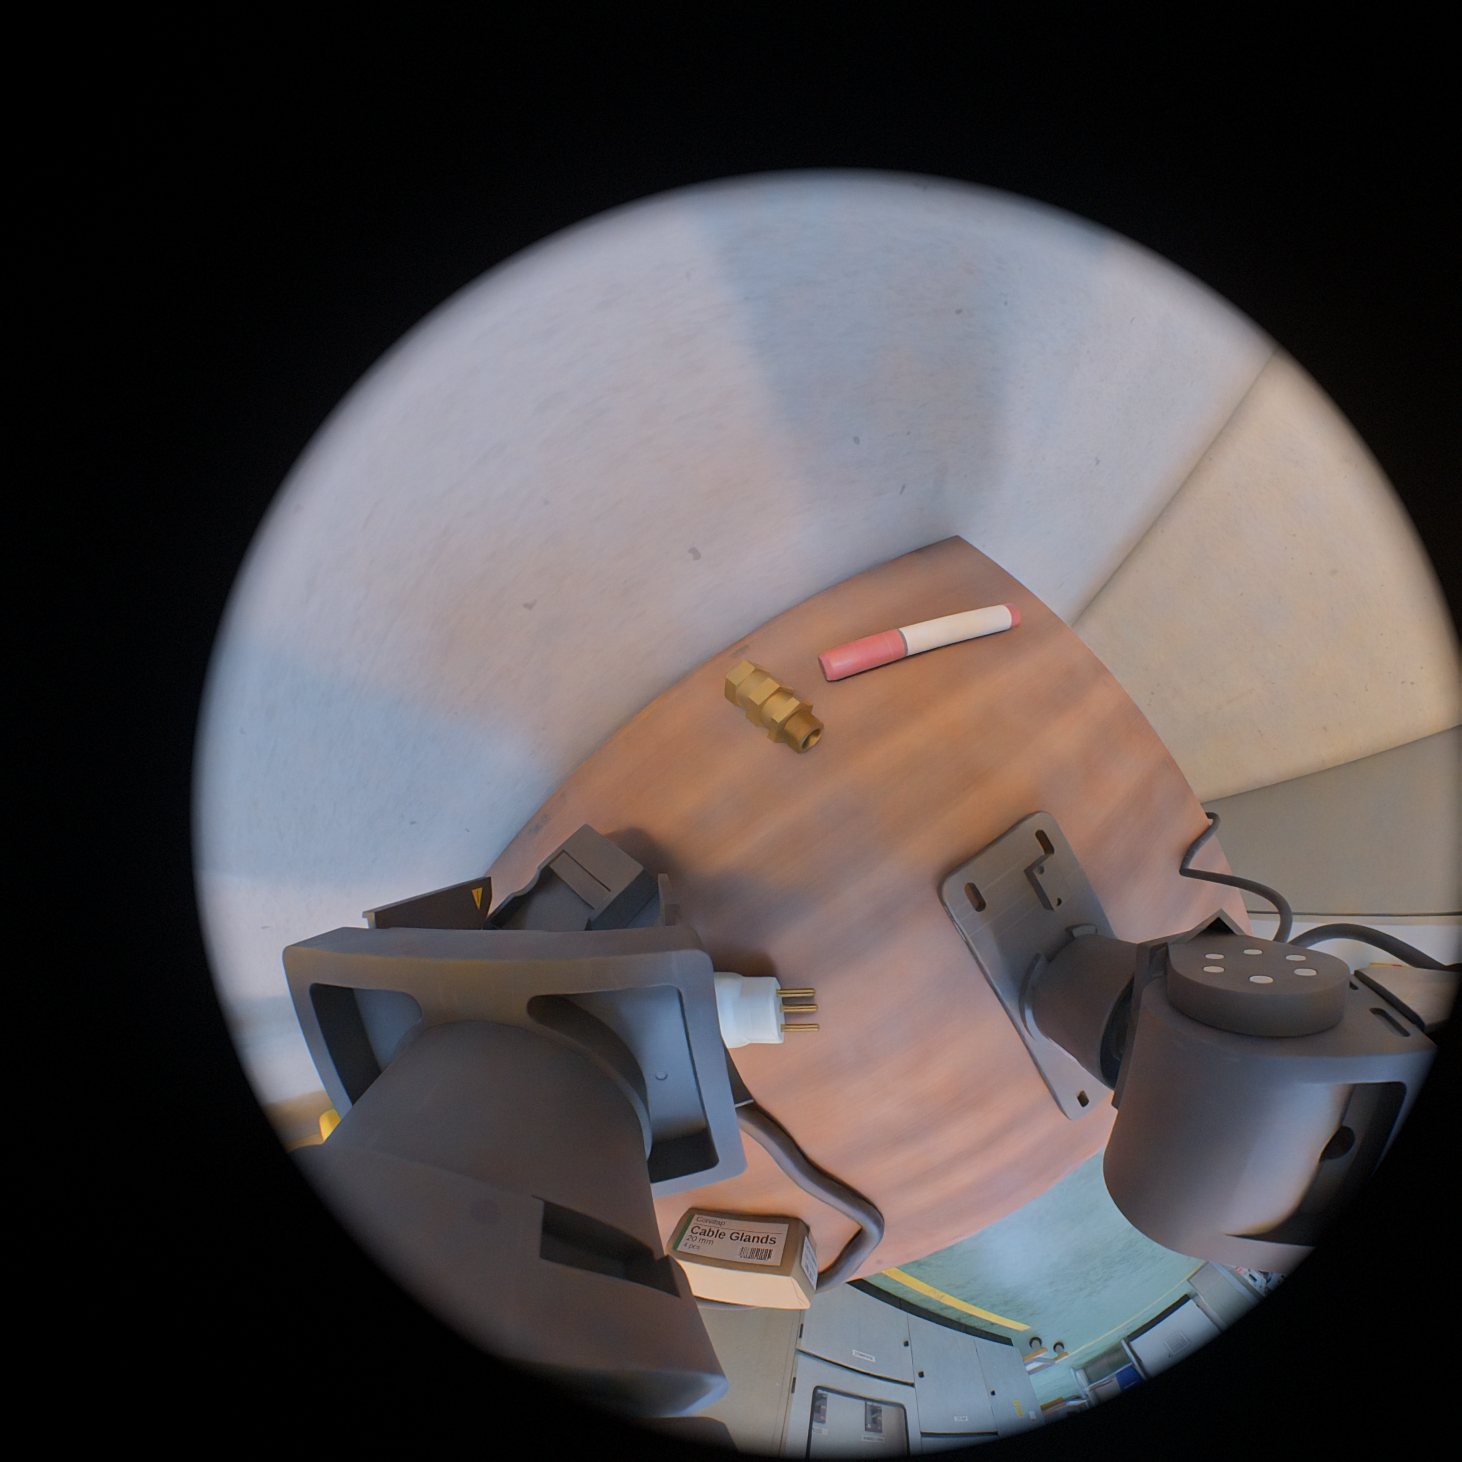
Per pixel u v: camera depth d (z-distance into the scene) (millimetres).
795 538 146
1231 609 341
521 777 150
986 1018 139
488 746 117
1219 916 62
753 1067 140
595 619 116
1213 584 347
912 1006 143
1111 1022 82
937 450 123
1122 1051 75
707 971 57
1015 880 141
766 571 157
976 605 183
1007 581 187
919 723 169
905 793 162
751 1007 129
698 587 140
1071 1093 116
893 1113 131
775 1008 131
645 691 178
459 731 97
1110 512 271
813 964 149
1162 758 158
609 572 101
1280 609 229
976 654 176
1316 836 233
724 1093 55
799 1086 137
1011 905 139
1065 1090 117
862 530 164
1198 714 575
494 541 55
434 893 56
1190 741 642
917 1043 139
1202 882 141
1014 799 159
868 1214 106
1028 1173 113
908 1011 142
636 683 167
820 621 185
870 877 156
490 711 105
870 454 113
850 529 159
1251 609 294
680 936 62
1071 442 135
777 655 181
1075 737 163
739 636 192
